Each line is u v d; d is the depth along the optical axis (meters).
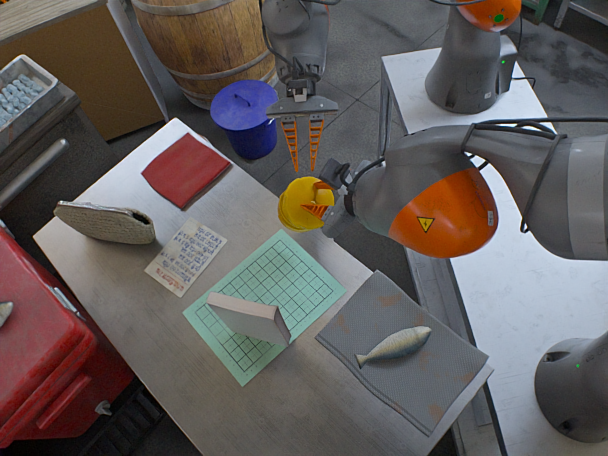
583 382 0.817
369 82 2.353
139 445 1.628
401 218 0.555
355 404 0.871
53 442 1.277
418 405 0.855
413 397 0.864
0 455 1.155
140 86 2.111
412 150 0.534
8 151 1.266
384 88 1.603
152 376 0.942
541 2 2.315
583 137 0.443
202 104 2.357
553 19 2.455
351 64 2.433
